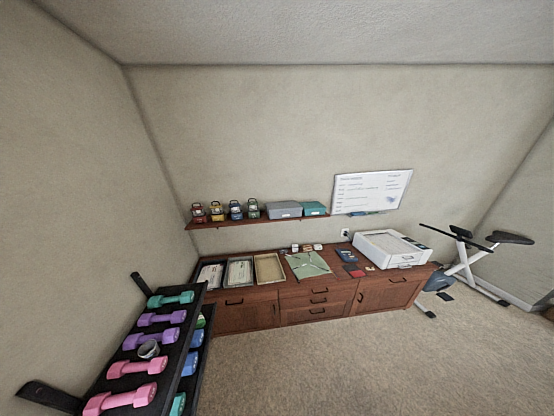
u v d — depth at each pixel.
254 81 0.880
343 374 1.097
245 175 1.129
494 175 1.386
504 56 0.895
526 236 1.387
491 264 1.623
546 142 1.234
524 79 1.038
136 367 0.473
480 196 1.484
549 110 1.160
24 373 0.351
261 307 1.183
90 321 0.494
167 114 0.906
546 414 0.895
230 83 0.872
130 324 0.633
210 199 1.185
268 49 0.727
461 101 1.058
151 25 0.563
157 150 0.988
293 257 1.367
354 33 0.655
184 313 0.631
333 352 1.219
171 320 0.601
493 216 1.563
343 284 1.153
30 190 0.401
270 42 0.682
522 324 1.337
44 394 0.362
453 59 0.898
